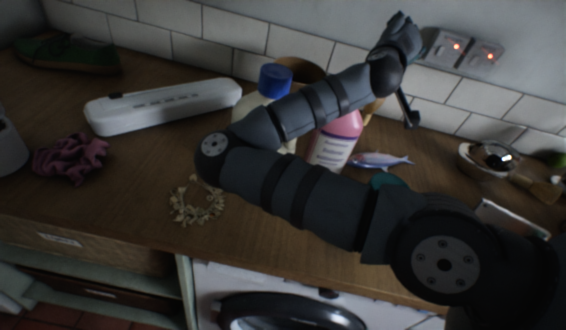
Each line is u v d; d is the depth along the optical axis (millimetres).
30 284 1037
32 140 565
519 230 625
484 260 225
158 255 683
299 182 294
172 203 527
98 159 567
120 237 486
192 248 479
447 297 238
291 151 564
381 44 420
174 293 787
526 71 788
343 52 811
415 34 481
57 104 653
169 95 684
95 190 516
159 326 1040
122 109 613
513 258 225
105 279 774
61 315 1086
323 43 801
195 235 495
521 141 935
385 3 720
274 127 352
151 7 797
